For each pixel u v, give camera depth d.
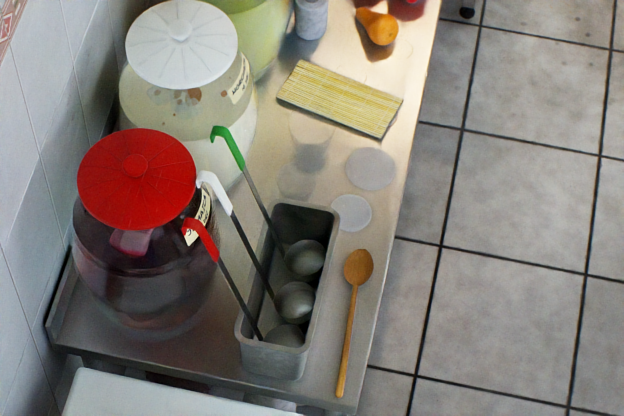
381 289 2.512
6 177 2.098
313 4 2.739
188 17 2.344
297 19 2.784
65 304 2.531
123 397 2.427
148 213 2.153
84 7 2.327
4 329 2.253
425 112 3.719
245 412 2.391
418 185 3.602
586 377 3.276
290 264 2.537
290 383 2.433
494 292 3.419
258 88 2.771
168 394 2.422
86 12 2.345
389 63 2.774
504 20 3.860
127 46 2.334
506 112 3.696
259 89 2.770
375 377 3.332
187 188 2.175
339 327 2.480
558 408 3.243
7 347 2.291
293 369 2.381
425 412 3.273
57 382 2.681
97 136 2.599
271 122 2.725
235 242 2.591
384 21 2.746
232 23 2.340
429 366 3.333
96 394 2.435
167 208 2.157
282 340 2.464
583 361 3.299
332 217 2.438
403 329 3.391
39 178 2.274
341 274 2.535
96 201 2.174
